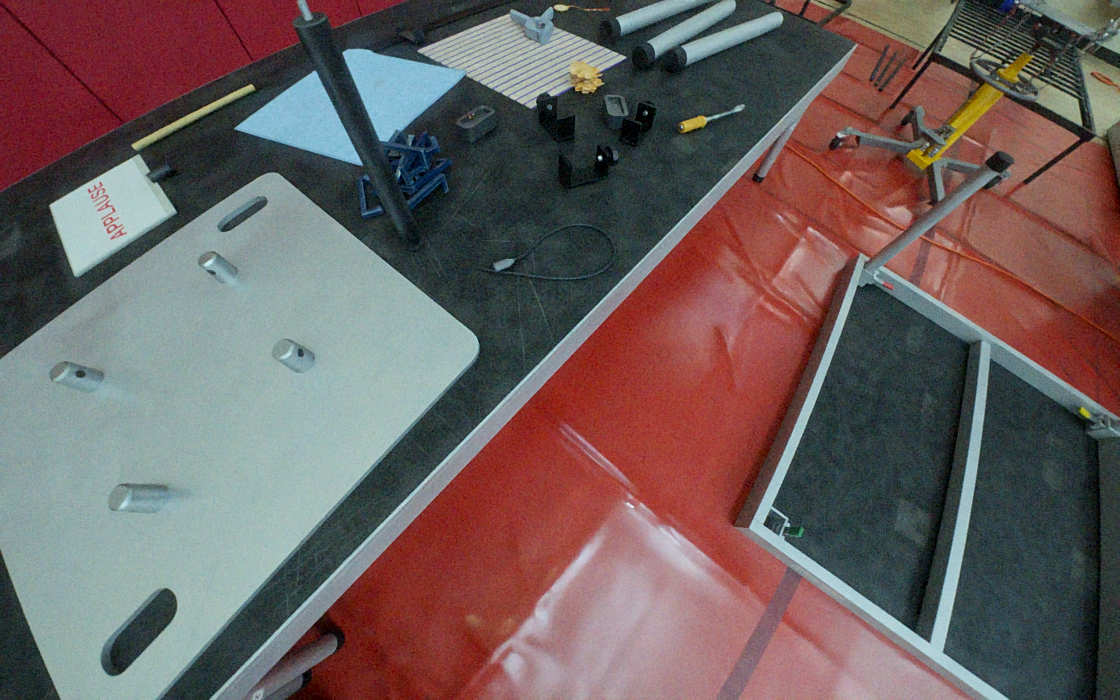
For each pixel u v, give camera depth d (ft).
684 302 4.115
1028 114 7.312
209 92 2.451
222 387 1.390
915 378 3.764
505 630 2.658
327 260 1.704
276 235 1.766
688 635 2.688
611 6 3.342
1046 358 4.060
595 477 3.230
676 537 3.026
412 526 2.962
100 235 1.750
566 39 2.906
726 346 3.888
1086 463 3.374
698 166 2.197
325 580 1.145
